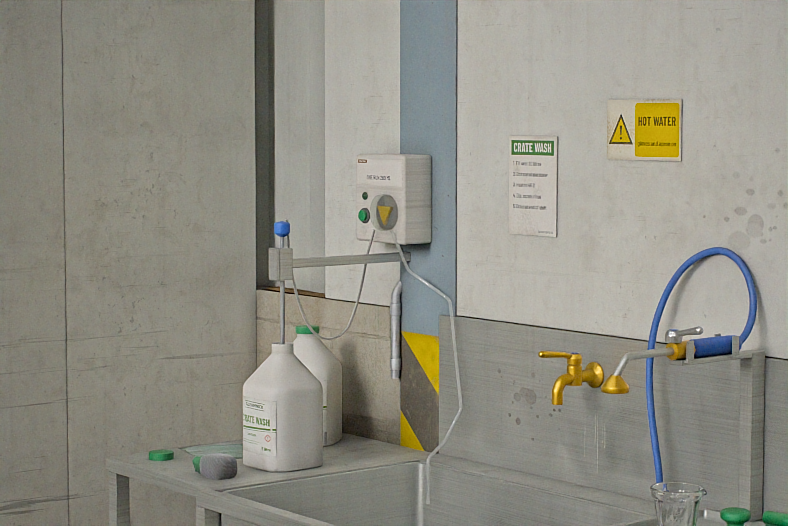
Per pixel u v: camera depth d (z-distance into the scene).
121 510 4.069
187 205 4.530
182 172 4.515
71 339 4.352
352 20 4.297
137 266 4.452
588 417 3.717
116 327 4.426
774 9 3.299
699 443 3.481
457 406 4.045
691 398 3.491
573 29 3.712
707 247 3.455
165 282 4.504
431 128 4.078
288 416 3.897
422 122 4.102
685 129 3.484
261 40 4.734
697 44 3.449
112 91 4.378
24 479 4.297
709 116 3.434
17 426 4.277
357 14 4.280
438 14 4.039
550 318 3.808
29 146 4.251
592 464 3.715
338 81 4.352
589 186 3.697
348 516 3.904
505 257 3.910
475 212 3.981
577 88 3.711
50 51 4.269
